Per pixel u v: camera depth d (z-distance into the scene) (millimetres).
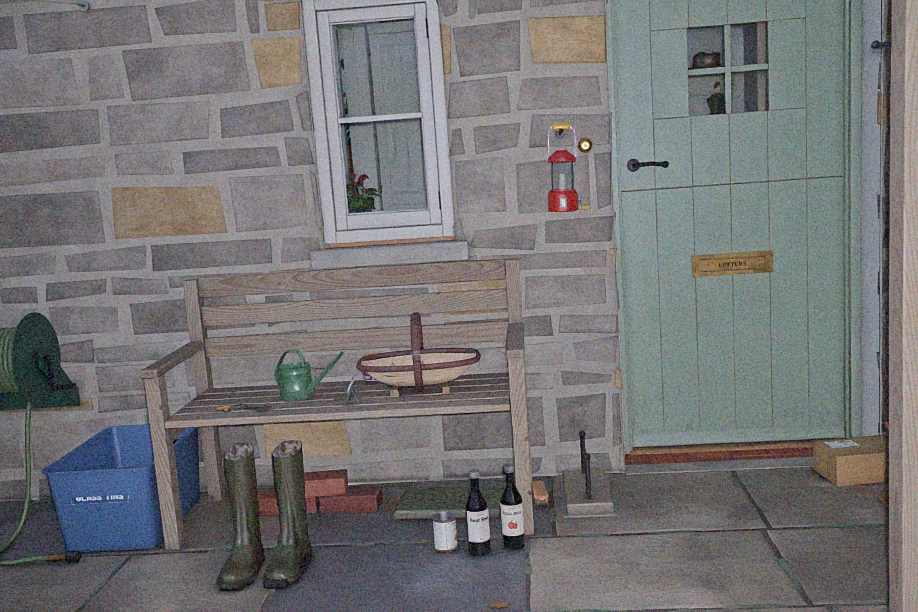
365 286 3489
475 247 3554
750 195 3691
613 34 3596
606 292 3550
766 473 3527
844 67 3574
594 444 3653
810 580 2679
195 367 3570
